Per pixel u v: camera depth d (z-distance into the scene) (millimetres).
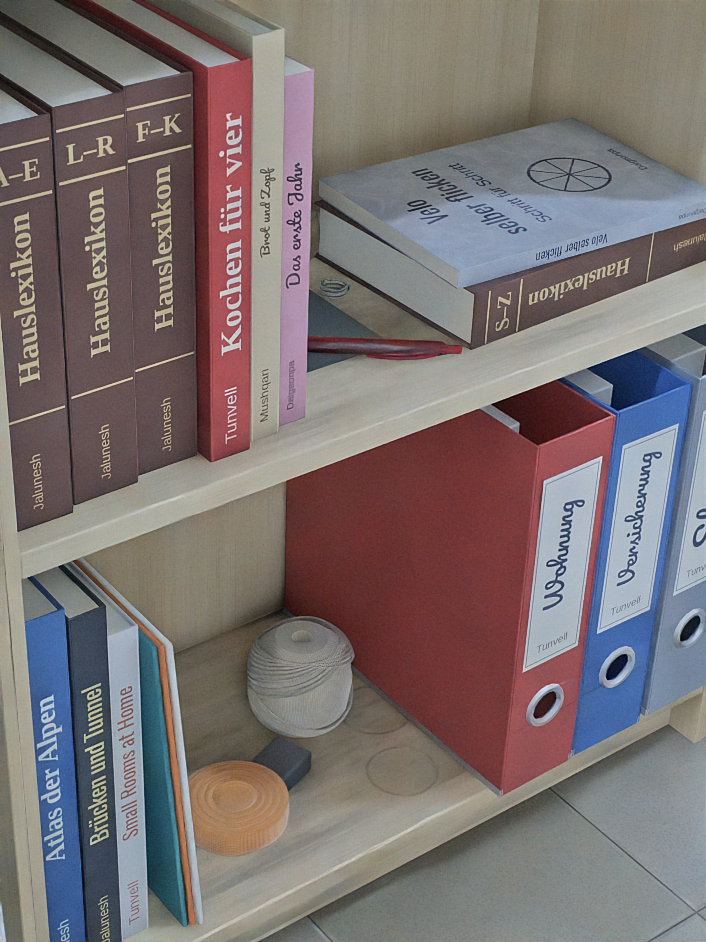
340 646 1432
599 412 1280
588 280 1276
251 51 985
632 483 1323
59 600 1109
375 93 1388
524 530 1272
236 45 995
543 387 1321
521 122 1500
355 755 1440
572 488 1277
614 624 1395
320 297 1283
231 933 1295
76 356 1007
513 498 1270
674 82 1358
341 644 1434
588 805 1509
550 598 1323
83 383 1019
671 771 1548
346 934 1382
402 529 1397
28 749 1085
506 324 1240
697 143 1358
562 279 1257
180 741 1181
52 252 957
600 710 1441
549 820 1493
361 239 1291
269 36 986
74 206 960
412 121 1425
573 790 1524
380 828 1373
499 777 1397
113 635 1126
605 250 1273
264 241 1052
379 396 1174
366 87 1380
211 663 1530
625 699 1456
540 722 1387
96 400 1030
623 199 1305
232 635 1563
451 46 1414
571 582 1330
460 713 1413
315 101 1356
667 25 1346
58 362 993
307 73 1022
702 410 1338
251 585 1560
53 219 948
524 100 1490
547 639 1345
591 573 1342
